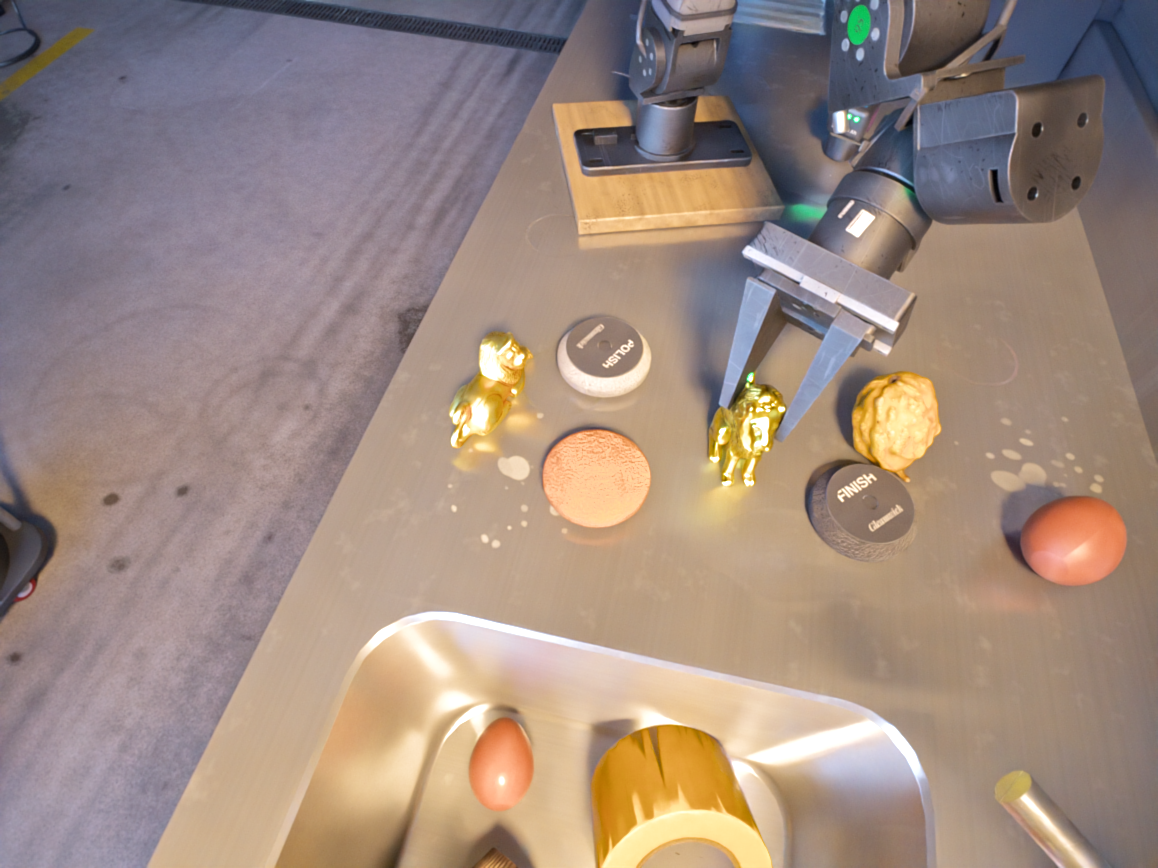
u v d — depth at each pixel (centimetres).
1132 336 57.3
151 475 147.4
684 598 43.9
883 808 42.4
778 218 66.2
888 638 42.9
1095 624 44.0
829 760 48.5
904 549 45.0
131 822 110.1
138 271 183.1
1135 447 52.4
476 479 48.3
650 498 48.1
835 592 44.6
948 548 46.7
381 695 45.6
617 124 71.8
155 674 123.7
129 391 160.1
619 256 62.5
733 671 41.4
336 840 42.5
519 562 44.9
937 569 45.8
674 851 53.1
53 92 231.6
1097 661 42.5
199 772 36.9
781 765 56.4
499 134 226.9
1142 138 61.2
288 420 157.3
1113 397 55.3
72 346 167.2
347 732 41.3
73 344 167.6
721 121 71.2
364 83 242.1
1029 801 22.6
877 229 36.1
